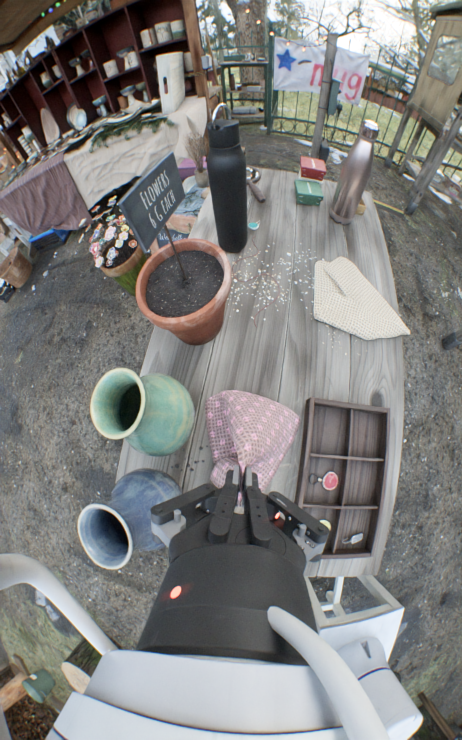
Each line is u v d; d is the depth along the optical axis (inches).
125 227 36.76
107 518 8.19
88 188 44.07
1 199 40.41
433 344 43.44
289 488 12.69
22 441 45.99
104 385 8.09
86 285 57.82
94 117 39.14
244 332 15.75
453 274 48.92
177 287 12.08
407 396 40.98
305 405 14.00
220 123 8.35
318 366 14.62
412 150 51.19
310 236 17.92
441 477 34.52
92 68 21.61
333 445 12.95
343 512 11.67
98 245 34.68
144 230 7.24
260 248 17.83
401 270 50.21
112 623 31.33
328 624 13.99
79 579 34.94
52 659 24.22
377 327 14.30
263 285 16.72
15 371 52.80
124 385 8.94
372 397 13.65
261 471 12.17
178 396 10.56
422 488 34.81
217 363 15.29
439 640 18.55
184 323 10.72
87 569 35.85
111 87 29.92
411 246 52.73
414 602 26.11
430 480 34.92
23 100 22.61
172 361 15.63
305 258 17.21
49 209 50.16
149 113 31.55
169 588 2.38
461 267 49.61
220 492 6.39
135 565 36.28
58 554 36.83
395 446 12.53
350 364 14.57
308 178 18.86
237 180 11.35
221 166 10.34
